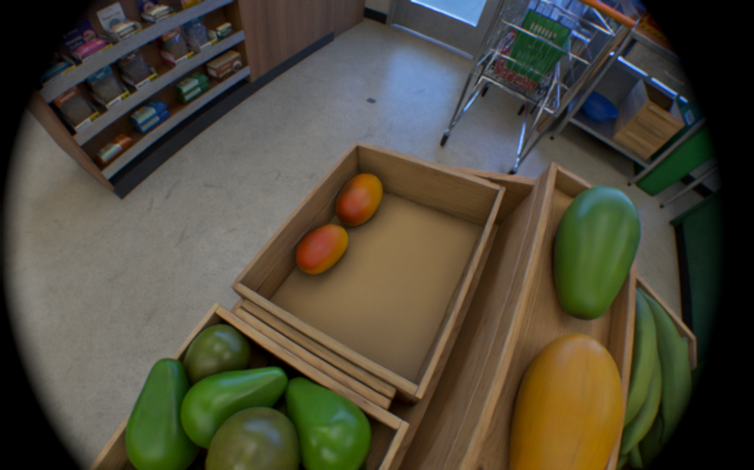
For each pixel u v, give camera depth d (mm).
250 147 1617
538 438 221
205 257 1273
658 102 1734
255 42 1590
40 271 1111
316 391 320
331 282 524
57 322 1027
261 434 243
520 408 252
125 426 306
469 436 243
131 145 1276
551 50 1290
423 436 354
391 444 289
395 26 2593
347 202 551
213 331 357
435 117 1960
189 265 1244
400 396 377
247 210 1418
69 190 1333
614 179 1956
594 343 248
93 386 946
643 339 327
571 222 345
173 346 1074
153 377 304
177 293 1177
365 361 343
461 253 539
